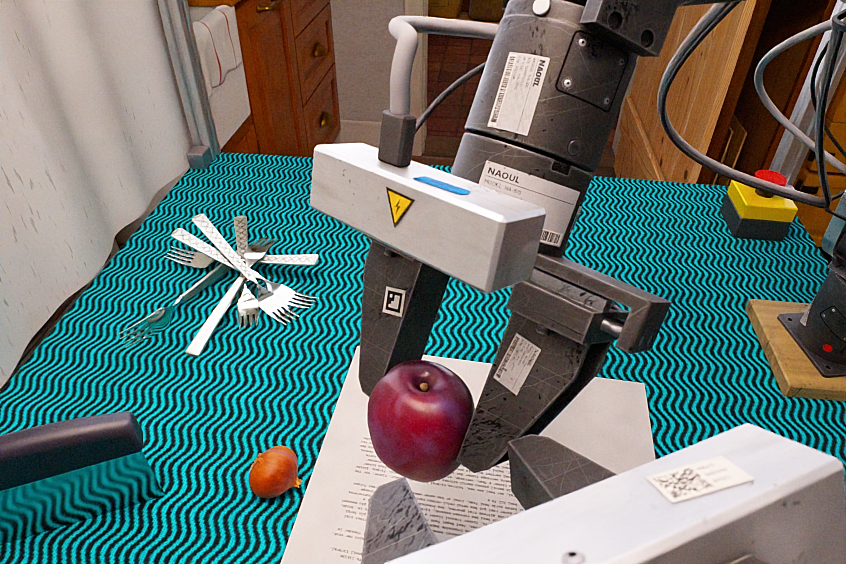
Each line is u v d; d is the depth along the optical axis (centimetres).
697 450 12.4
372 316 28.0
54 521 44.8
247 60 141.6
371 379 27.9
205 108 88.8
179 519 46.4
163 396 56.0
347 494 48.4
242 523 46.2
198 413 54.5
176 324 63.7
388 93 230.1
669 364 59.9
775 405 55.8
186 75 84.4
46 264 63.1
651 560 9.6
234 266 67.3
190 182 87.3
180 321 64.1
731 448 12.1
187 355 60.2
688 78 154.2
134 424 41.5
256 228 78.1
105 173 73.0
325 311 65.7
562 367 21.9
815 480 10.6
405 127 19.7
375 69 224.4
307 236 76.8
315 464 50.5
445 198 17.9
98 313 64.9
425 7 209.7
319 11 196.6
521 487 21.8
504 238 16.9
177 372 58.4
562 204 22.5
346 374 58.5
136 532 45.4
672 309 66.5
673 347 61.8
